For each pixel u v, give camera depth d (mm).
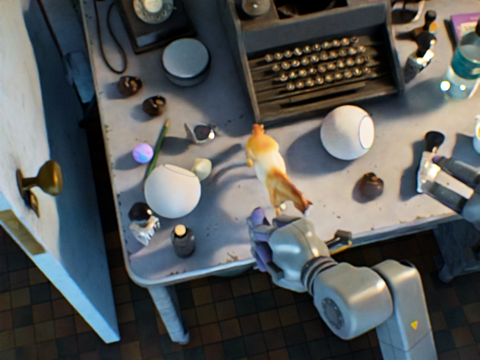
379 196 1311
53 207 1374
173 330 1703
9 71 1239
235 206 1306
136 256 1267
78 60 2054
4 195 1019
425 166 1292
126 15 1423
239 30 1305
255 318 1961
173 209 1238
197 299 1986
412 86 1412
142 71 1435
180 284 2005
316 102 1364
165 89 1416
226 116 1388
